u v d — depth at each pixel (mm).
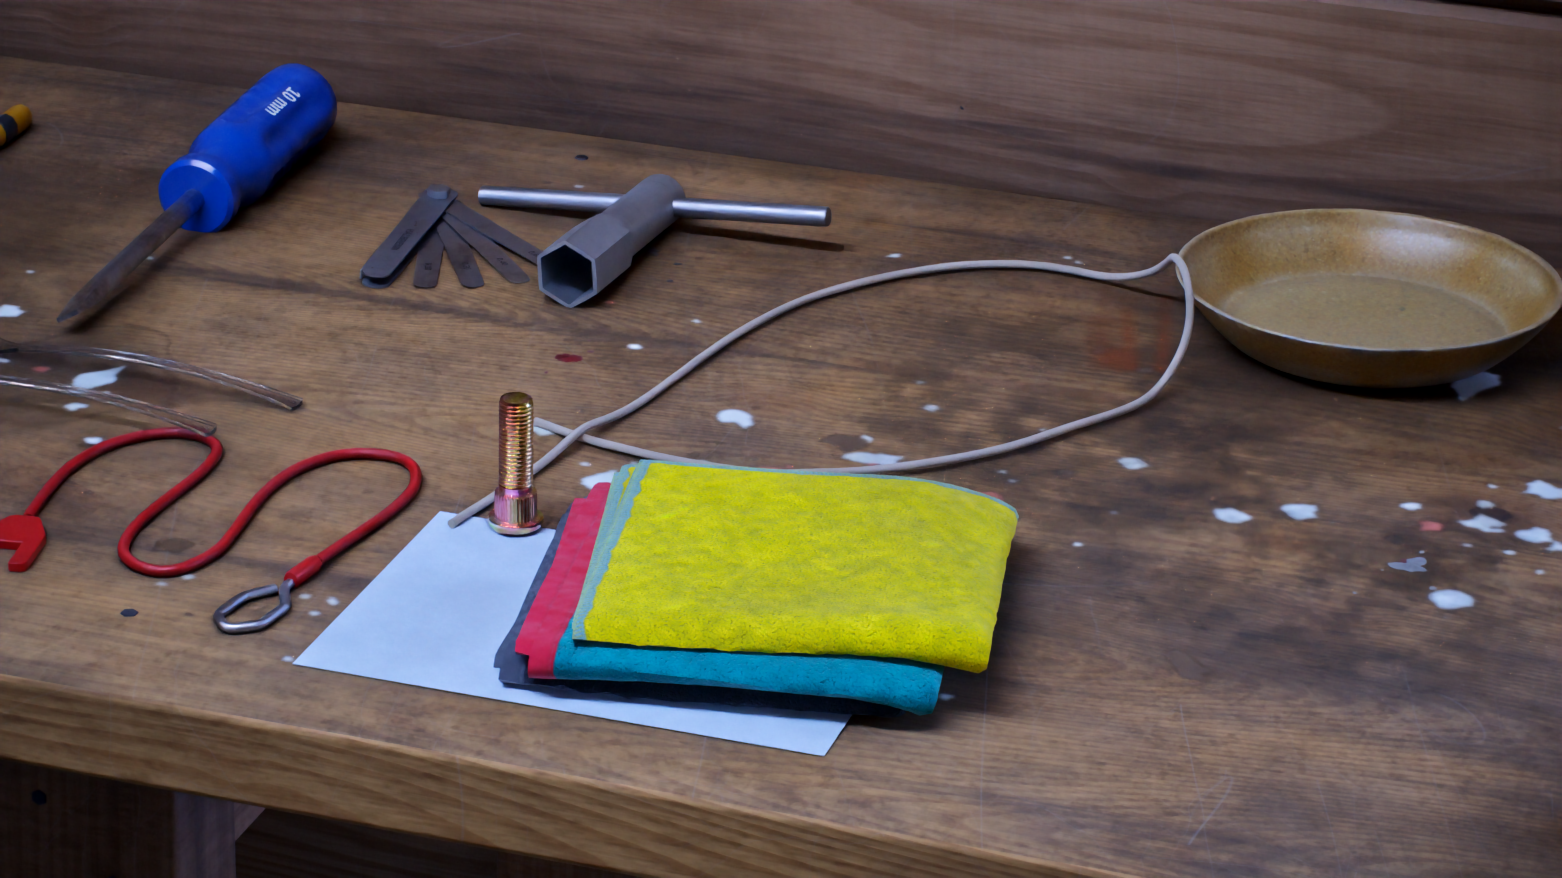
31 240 1755
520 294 1716
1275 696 1416
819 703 1391
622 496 1487
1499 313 1708
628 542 1445
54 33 1963
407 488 1536
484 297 1712
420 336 1674
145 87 1927
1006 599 1476
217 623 1438
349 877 2085
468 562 1490
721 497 1480
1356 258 1747
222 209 1761
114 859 1450
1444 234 1742
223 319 1684
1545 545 1528
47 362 1641
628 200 1752
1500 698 1419
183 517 1518
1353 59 1781
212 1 1933
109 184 1815
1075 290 1736
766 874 1344
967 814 1337
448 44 1905
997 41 1826
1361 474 1579
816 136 1867
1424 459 1593
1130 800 1348
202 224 1767
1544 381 1663
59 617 1444
